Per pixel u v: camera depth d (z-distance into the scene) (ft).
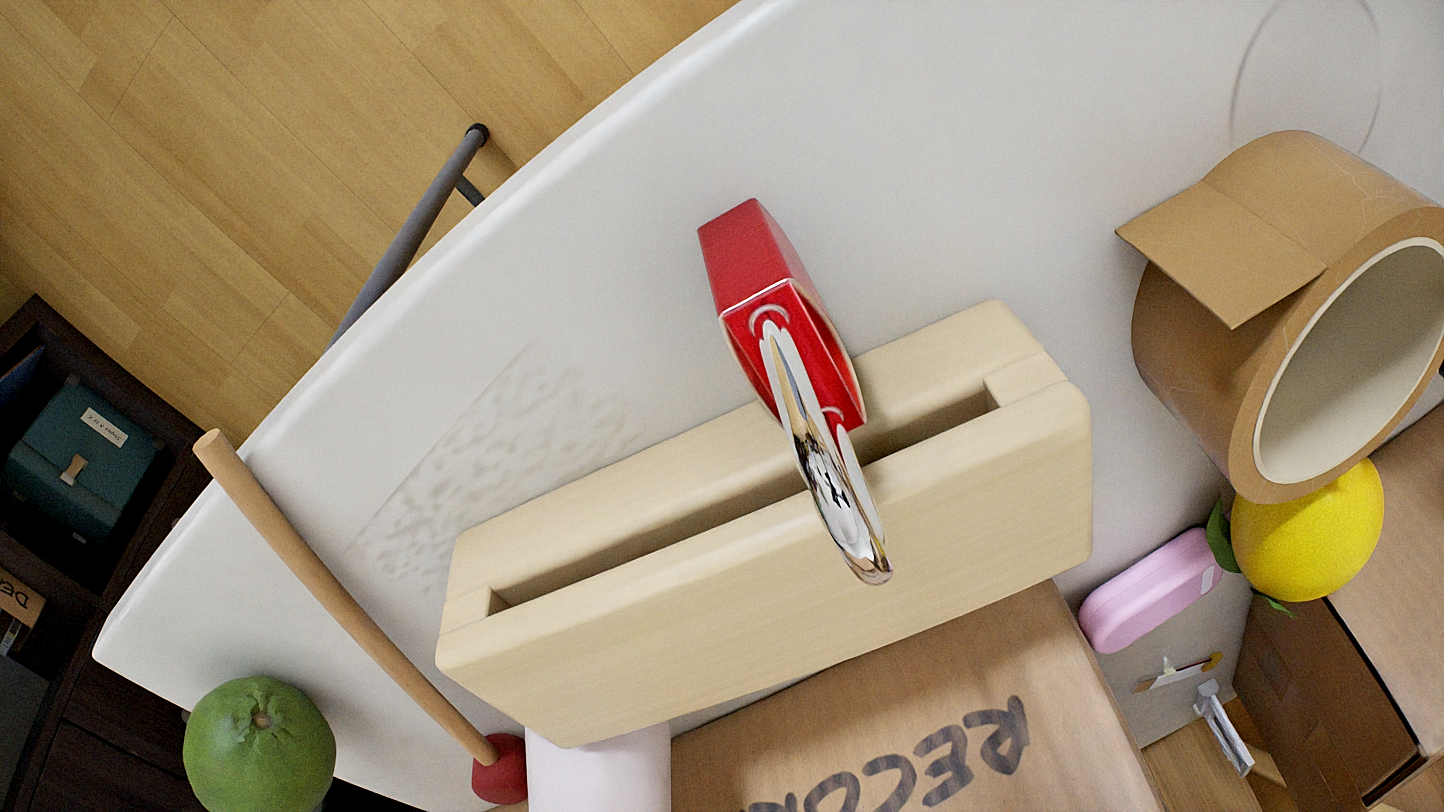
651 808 0.655
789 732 0.868
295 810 0.676
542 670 0.535
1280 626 0.923
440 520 0.625
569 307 0.498
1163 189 0.484
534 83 2.448
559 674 0.542
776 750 0.862
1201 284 0.423
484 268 0.466
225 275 2.713
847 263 0.504
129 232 2.453
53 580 2.133
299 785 0.674
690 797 0.895
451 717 0.792
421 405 0.535
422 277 0.470
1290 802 1.384
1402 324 0.472
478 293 0.478
